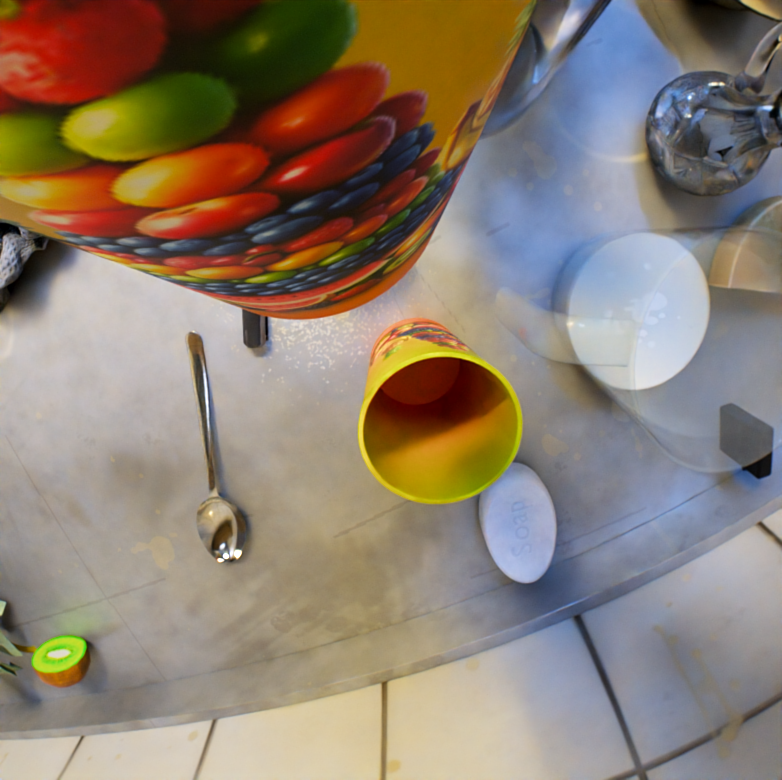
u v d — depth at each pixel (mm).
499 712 291
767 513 287
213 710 410
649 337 306
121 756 407
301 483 413
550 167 339
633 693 245
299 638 436
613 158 328
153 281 413
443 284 368
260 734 375
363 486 402
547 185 342
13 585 497
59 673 438
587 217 339
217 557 425
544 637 331
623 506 360
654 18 304
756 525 291
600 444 358
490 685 317
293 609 432
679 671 237
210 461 410
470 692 321
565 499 369
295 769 325
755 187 304
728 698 197
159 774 369
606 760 214
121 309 423
